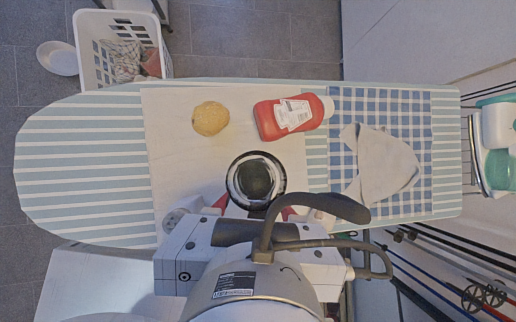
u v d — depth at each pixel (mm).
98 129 303
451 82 630
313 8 1261
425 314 766
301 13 1246
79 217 300
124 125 310
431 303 739
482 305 476
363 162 389
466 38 572
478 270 585
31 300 991
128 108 311
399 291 891
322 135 377
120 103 309
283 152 362
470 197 596
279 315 60
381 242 992
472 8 554
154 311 356
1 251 963
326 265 110
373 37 954
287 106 311
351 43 1135
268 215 71
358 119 389
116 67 914
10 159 965
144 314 353
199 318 62
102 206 306
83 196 301
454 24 601
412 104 413
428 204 424
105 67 1025
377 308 1047
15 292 977
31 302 991
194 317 66
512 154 401
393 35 833
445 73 634
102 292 339
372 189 385
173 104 323
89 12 795
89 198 303
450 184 440
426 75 698
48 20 986
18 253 977
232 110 342
